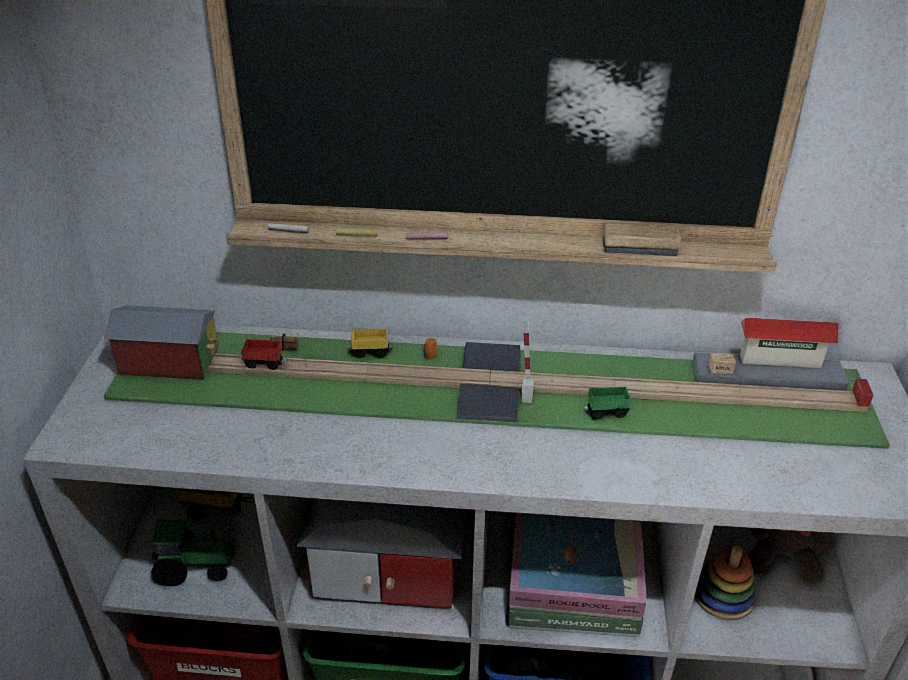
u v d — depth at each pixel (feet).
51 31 4.651
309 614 5.365
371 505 5.039
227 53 4.584
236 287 5.539
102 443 4.759
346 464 4.650
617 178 4.841
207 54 4.659
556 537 5.419
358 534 5.037
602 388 4.895
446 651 6.479
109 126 4.955
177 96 4.814
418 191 4.995
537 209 4.996
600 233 5.021
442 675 5.543
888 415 4.972
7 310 4.643
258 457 4.686
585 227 5.007
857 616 5.312
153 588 5.503
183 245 5.387
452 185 4.954
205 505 6.060
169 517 5.970
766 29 4.297
